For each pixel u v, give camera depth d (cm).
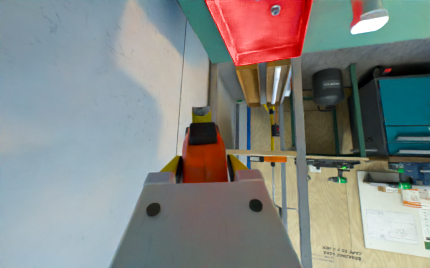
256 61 44.8
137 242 6.4
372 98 160.9
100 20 26.7
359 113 155.6
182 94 53.1
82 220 23.6
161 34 42.7
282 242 6.4
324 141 212.8
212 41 42.4
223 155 13.0
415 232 173.4
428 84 143.7
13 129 17.3
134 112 33.4
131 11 33.1
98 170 26.0
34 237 18.7
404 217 177.8
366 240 183.0
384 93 151.3
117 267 5.6
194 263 5.8
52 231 20.3
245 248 6.2
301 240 56.9
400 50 142.4
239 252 6.1
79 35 23.6
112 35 28.8
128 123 31.9
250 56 45.6
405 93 147.0
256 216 7.4
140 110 35.0
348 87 217.2
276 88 101.7
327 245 193.2
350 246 187.3
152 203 7.8
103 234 26.6
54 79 20.7
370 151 165.3
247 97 126.3
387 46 138.1
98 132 26.1
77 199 23.0
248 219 7.3
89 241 24.5
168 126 45.1
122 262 5.8
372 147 162.1
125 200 30.9
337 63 165.2
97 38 26.2
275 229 6.9
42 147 19.5
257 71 80.0
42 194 19.4
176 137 49.1
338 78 171.0
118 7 30.1
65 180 21.7
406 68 169.2
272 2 30.9
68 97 22.2
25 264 18.0
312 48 43.6
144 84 36.3
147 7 37.7
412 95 145.4
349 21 34.7
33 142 18.8
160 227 6.9
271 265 5.7
